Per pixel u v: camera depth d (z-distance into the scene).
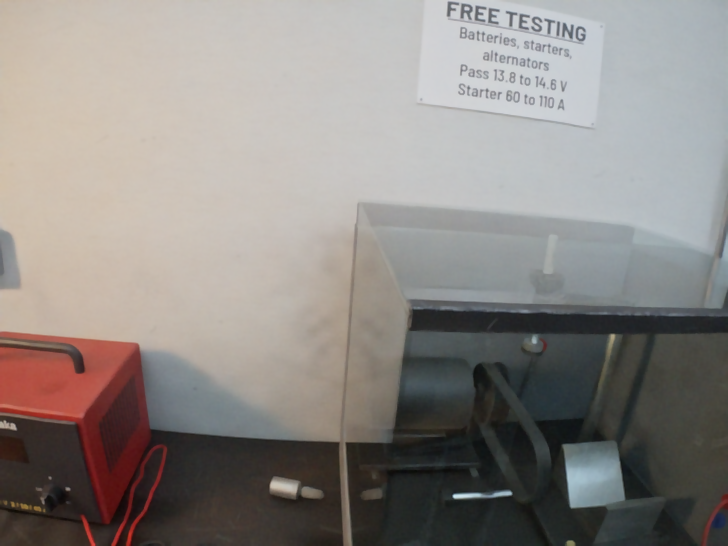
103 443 0.604
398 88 0.732
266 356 0.845
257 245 0.787
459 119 0.753
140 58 0.683
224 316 0.817
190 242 0.776
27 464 0.550
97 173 0.728
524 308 0.264
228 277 0.798
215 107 0.717
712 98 0.769
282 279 0.807
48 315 0.790
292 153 0.749
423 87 0.731
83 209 0.743
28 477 0.556
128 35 0.670
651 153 0.792
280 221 0.778
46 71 0.670
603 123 0.770
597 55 0.732
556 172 0.790
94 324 0.803
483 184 0.787
